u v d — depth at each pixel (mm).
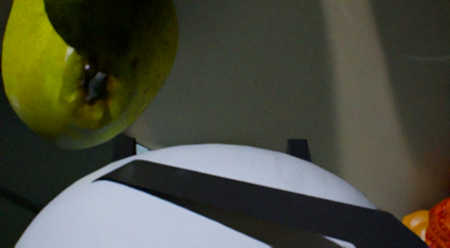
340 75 288
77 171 388
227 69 313
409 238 68
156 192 98
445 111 283
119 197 99
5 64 241
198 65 319
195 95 339
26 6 233
